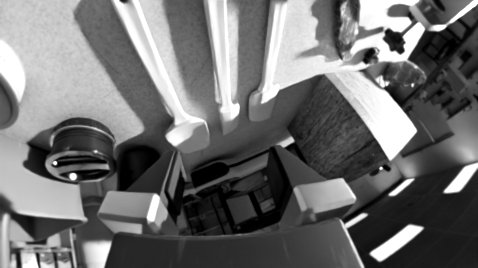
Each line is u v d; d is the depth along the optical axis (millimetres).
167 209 59
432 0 102
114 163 165
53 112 121
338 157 275
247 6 129
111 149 175
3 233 66
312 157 343
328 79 258
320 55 224
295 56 208
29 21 55
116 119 175
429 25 125
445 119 2445
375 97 262
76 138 131
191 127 226
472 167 1689
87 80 120
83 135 138
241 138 359
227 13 129
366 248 2694
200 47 149
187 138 250
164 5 103
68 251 741
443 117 2495
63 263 652
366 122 214
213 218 2698
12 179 87
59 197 138
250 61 189
